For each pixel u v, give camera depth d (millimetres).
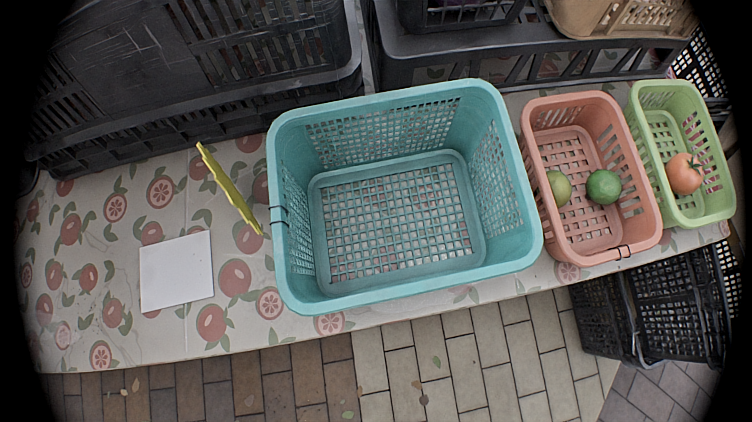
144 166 506
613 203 483
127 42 337
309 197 485
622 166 458
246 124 508
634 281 931
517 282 460
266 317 447
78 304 448
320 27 385
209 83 420
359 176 496
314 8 362
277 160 375
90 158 484
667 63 524
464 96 410
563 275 462
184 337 439
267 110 478
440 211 486
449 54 450
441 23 436
